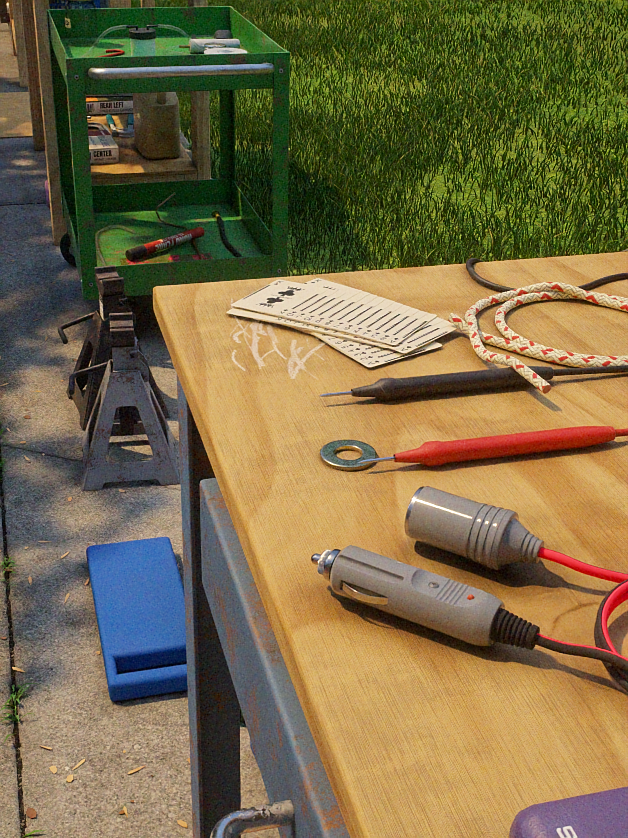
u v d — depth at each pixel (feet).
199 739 2.847
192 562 2.605
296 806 1.573
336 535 1.644
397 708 1.334
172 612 5.888
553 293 2.433
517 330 2.298
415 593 1.431
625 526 1.682
